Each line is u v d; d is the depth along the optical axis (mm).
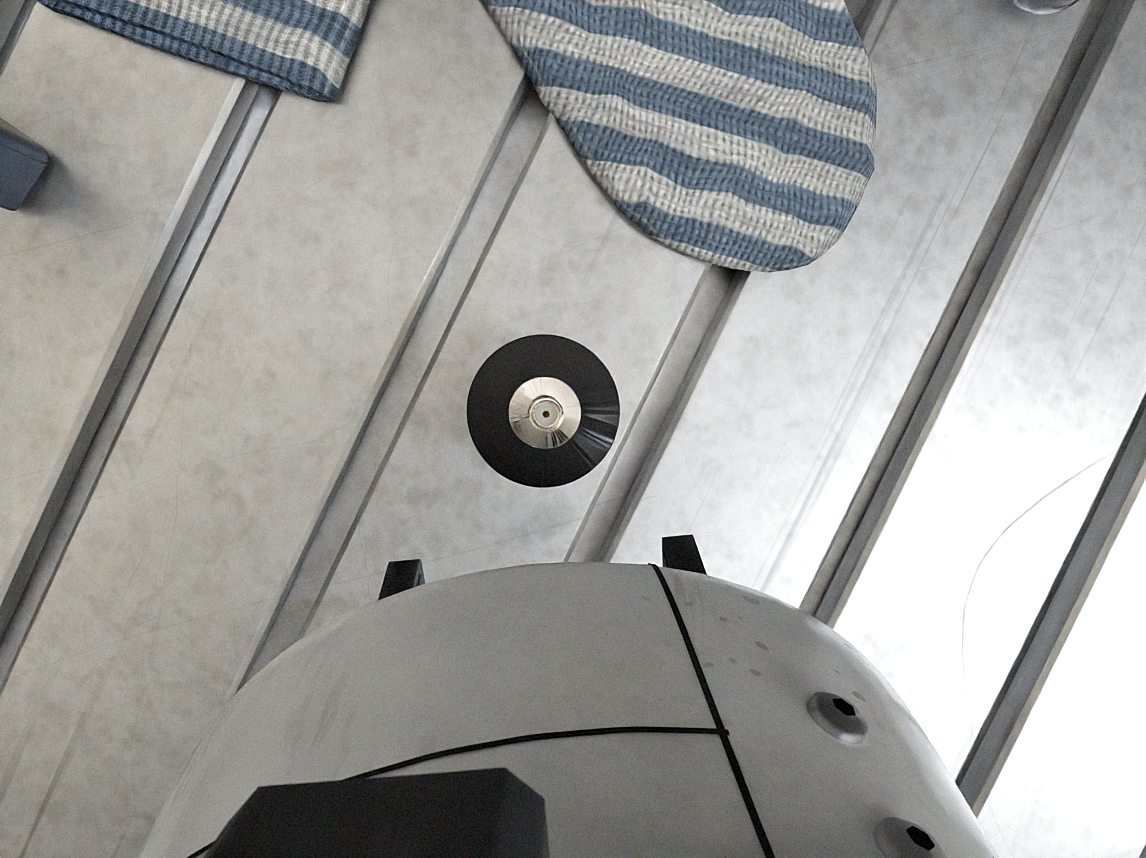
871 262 221
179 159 206
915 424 231
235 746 70
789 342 220
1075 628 231
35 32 201
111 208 205
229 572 212
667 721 62
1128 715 234
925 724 229
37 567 220
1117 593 231
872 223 220
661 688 65
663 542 115
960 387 224
